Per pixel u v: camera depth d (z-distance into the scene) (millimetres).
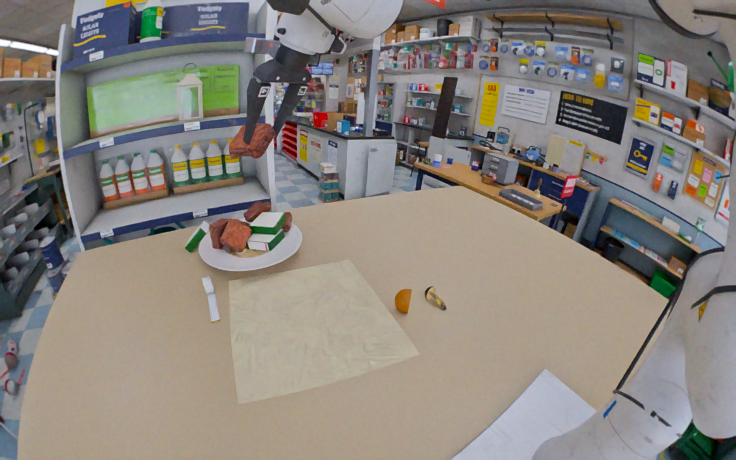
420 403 398
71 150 593
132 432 256
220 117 980
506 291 681
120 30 545
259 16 934
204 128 883
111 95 748
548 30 2423
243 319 530
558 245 957
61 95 497
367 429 353
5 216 1110
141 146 1000
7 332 774
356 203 1151
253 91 357
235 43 890
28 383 202
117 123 823
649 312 571
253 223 745
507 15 2786
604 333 519
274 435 326
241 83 1138
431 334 541
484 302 638
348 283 674
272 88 1232
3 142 938
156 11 591
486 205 1283
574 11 2082
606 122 2354
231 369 419
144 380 348
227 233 672
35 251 1390
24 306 1079
